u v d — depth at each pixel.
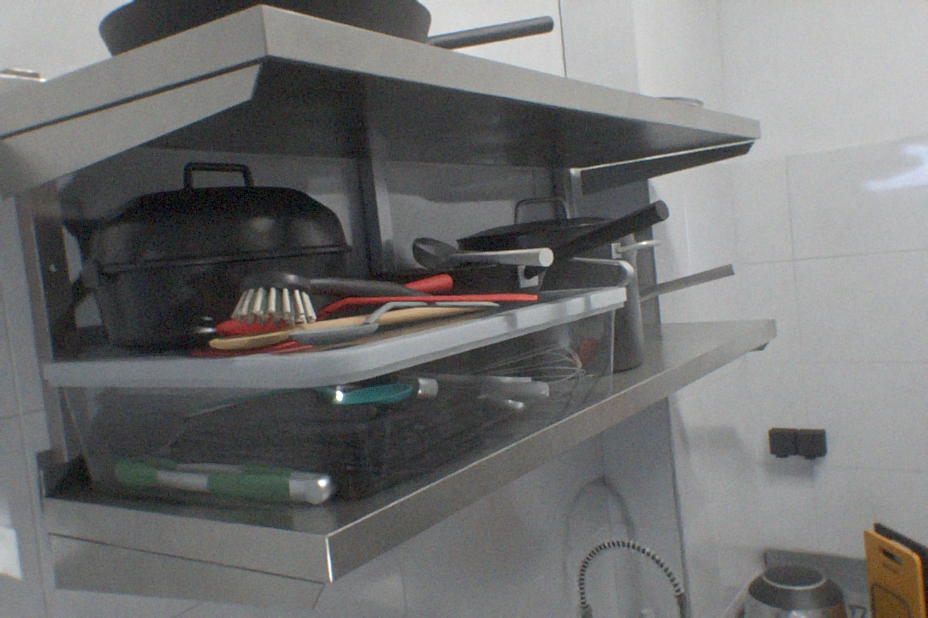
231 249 0.861
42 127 0.862
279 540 0.721
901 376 2.306
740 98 2.465
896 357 2.308
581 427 1.066
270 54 0.667
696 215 2.245
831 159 2.343
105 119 0.794
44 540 0.967
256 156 1.254
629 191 2.014
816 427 2.446
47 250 0.952
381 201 1.424
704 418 2.216
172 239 0.842
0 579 0.927
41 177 0.865
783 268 2.446
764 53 2.415
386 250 1.427
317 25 0.711
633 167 1.963
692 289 2.194
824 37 2.324
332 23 0.727
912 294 2.269
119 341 0.865
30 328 0.965
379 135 1.135
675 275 2.100
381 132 1.110
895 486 2.347
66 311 0.965
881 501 2.371
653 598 2.103
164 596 0.828
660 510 2.064
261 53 0.667
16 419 0.948
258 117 0.918
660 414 2.034
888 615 2.098
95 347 1.027
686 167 1.893
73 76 0.809
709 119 1.532
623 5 1.977
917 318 2.269
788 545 2.530
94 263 0.834
